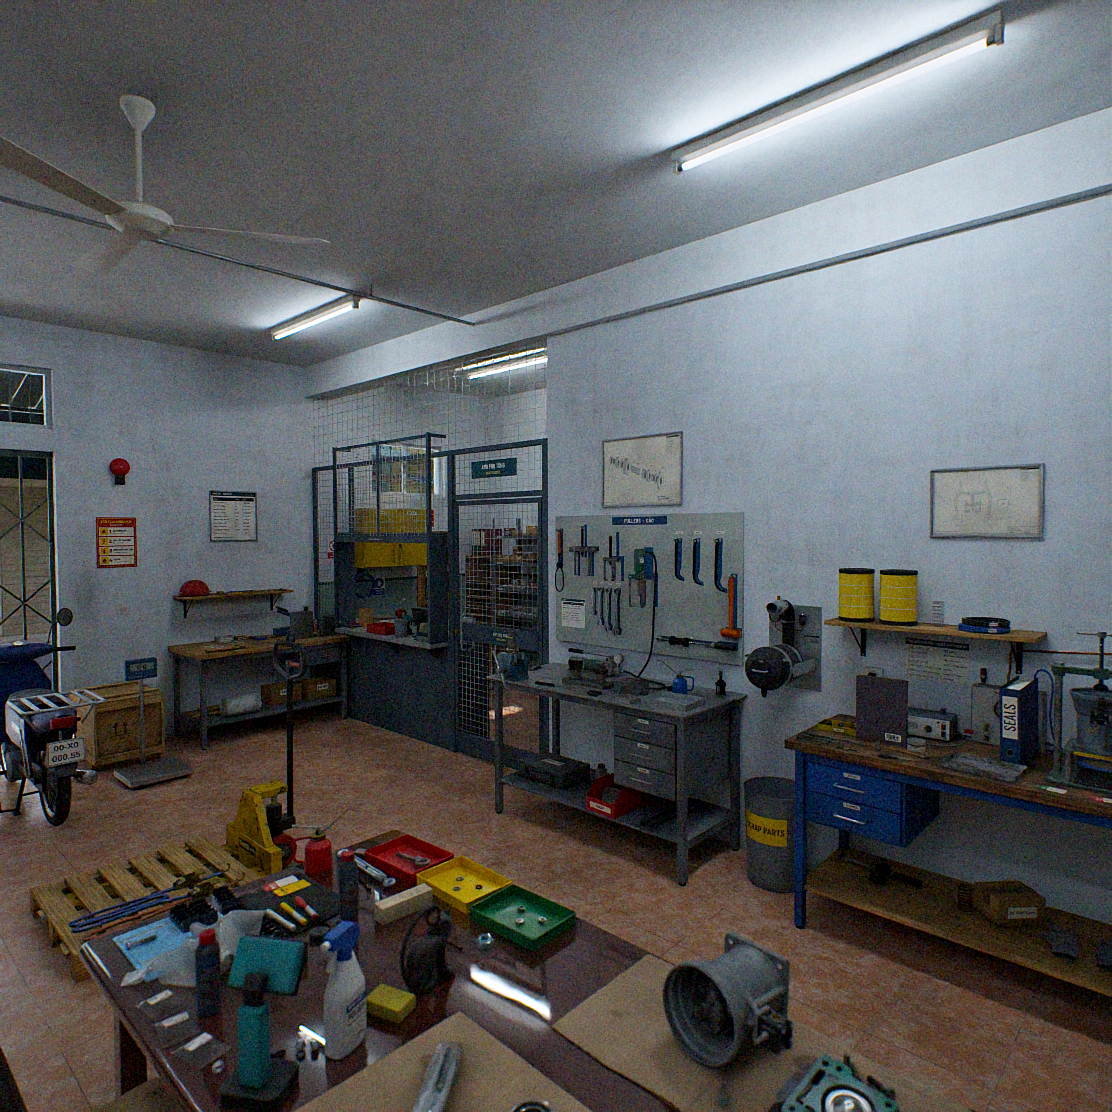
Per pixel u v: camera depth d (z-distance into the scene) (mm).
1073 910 3009
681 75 2598
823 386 3677
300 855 3995
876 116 2864
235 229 3902
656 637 4402
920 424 3367
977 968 2938
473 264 4436
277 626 7046
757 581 3956
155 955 1784
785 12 2283
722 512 4069
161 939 1853
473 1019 1550
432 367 5916
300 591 7215
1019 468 3097
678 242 4113
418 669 6159
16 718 4414
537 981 1679
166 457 6284
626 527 4538
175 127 2914
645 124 2911
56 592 5766
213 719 6132
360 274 4598
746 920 3307
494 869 3818
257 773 5351
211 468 6564
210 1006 1562
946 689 3320
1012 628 3134
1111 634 2611
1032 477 3066
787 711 3855
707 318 4127
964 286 3227
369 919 1951
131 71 2558
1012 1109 2226
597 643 4727
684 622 4261
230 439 6685
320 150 3096
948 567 3301
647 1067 1404
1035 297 3045
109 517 5968
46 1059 2460
